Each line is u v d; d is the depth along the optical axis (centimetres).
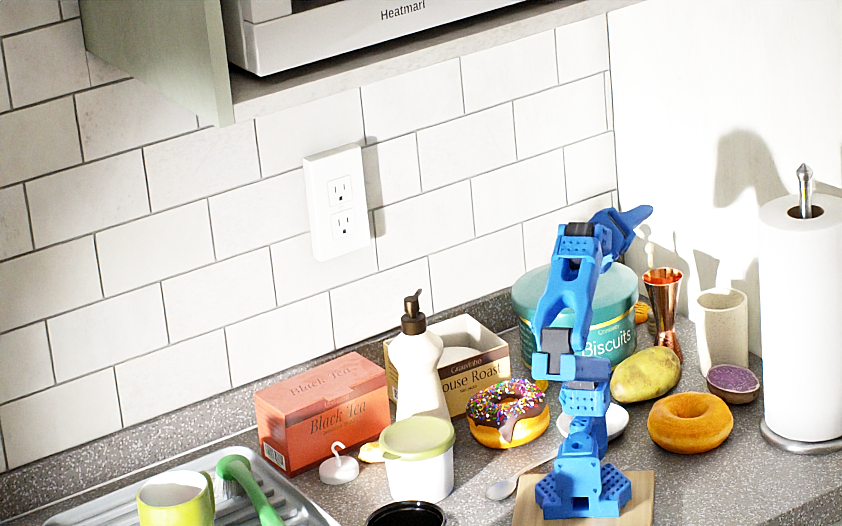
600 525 210.5
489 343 245.1
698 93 245.3
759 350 246.0
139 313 233.6
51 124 222.5
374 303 250.5
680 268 258.0
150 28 201.4
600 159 264.3
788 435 222.6
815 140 226.3
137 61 207.5
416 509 200.8
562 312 241.9
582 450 210.0
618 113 263.0
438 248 253.8
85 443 233.9
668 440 223.8
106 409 234.1
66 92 222.6
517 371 250.1
